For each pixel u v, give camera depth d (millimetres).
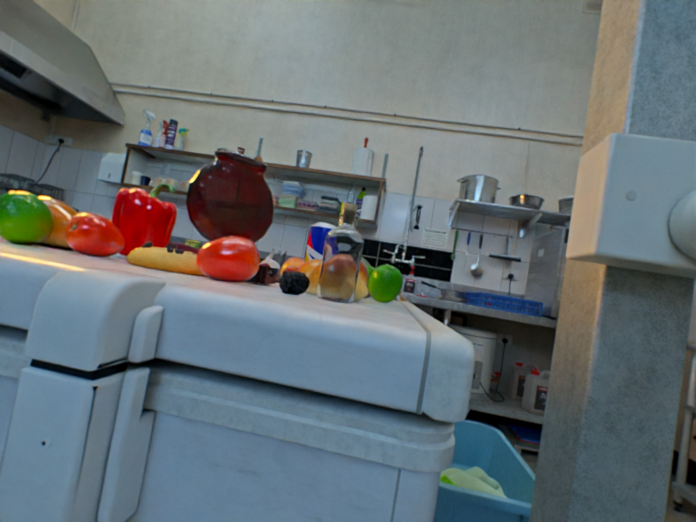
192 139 3280
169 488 220
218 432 219
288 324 207
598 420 239
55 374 184
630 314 241
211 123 3268
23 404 184
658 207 207
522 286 2867
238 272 358
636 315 241
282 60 3229
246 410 212
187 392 219
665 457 234
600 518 236
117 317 190
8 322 227
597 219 213
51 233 435
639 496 234
